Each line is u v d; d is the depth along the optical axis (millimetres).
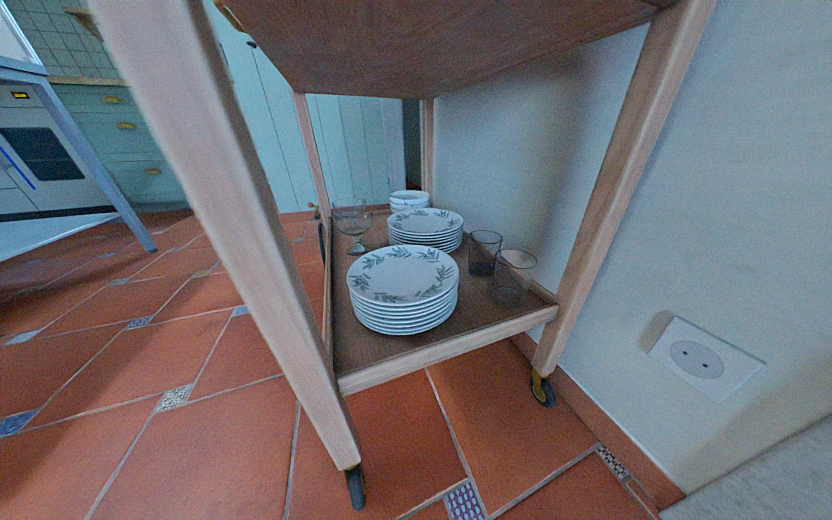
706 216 267
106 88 1410
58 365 601
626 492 392
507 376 586
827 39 182
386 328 343
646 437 377
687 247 288
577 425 486
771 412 247
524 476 412
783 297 227
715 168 253
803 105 198
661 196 302
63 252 1196
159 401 524
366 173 1856
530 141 487
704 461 310
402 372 316
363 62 390
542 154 465
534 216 517
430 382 572
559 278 484
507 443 457
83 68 1678
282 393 543
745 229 242
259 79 1383
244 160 134
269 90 1422
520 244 577
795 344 225
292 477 409
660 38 222
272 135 1532
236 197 139
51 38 1566
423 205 784
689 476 329
